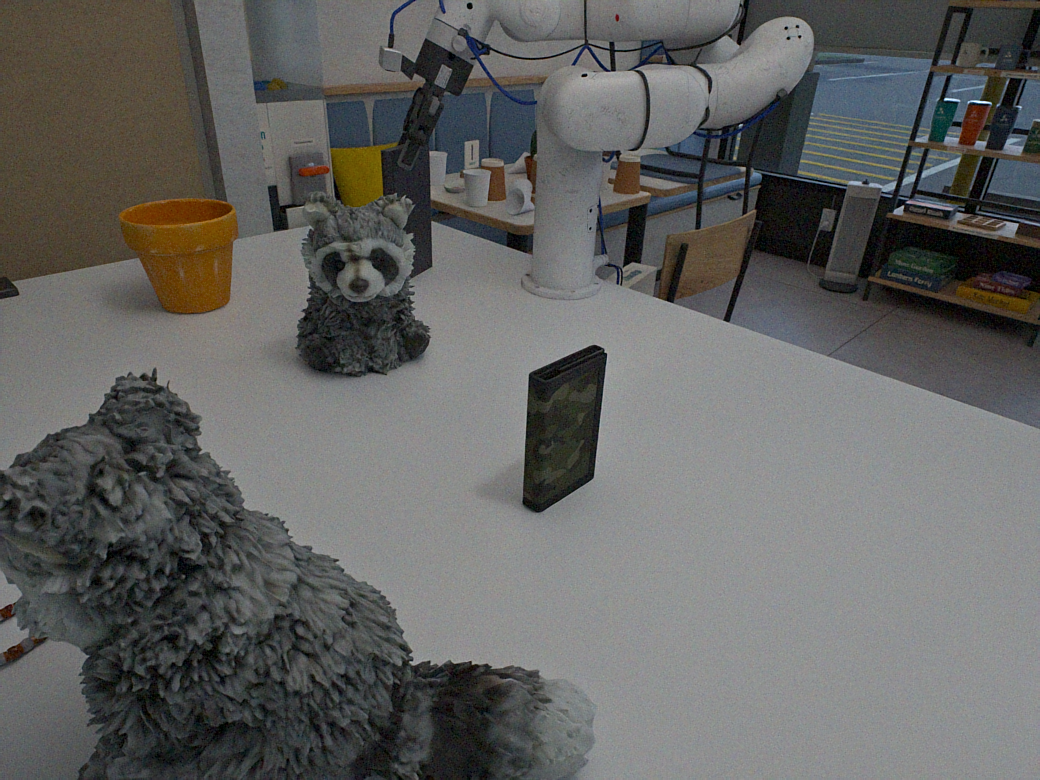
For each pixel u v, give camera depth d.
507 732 0.374
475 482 0.633
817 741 0.417
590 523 0.588
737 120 0.979
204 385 0.772
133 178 1.435
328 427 0.705
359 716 0.355
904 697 0.447
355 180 2.447
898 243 3.588
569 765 0.380
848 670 0.464
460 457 0.667
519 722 0.374
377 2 2.462
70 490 0.305
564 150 0.972
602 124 0.869
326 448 0.672
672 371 0.844
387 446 0.679
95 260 1.440
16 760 0.390
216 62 1.437
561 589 0.520
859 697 0.446
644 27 0.957
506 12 0.917
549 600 0.509
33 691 0.428
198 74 1.456
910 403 0.794
